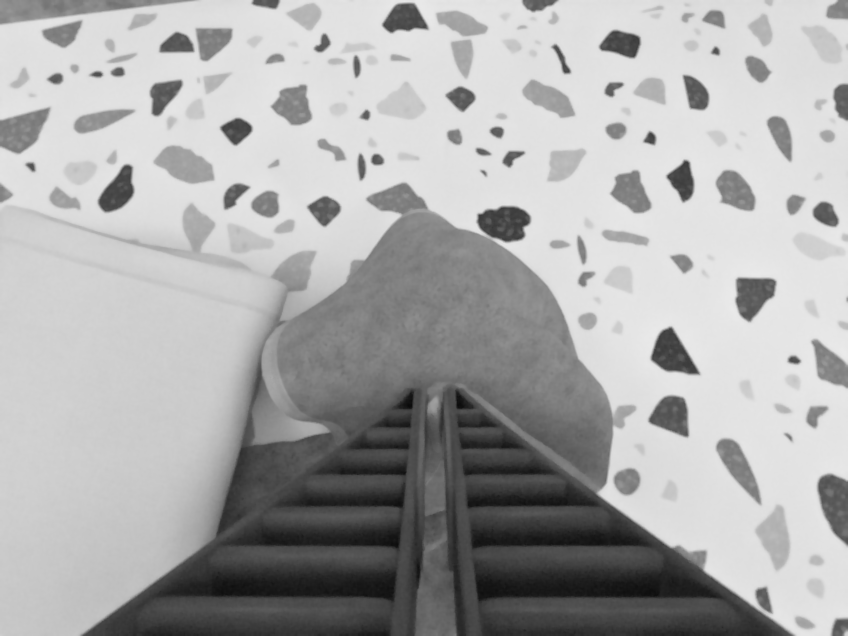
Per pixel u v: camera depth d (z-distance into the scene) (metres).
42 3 0.325
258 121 0.319
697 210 0.319
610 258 0.305
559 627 0.076
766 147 0.338
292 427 0.264
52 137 0.307
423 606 0.236
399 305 0.192
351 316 0.199
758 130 0.342
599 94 0.343
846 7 0.383
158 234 0.292
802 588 0.255
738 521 0.263
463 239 0.208
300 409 0.206
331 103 0.327
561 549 0.088
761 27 0.371
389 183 0.311
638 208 0.317
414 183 0.313
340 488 0.110
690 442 0.274
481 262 0.200
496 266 0.203
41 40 0.328
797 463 0.274
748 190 0.326
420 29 0.350
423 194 0.311
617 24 0.363
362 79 0.334
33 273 0.202
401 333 0.191
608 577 0.088
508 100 0.336
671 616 0.076
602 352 0.287
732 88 0.352
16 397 0.197
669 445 0.273
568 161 0.325
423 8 0.356
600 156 0.327
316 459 0.251
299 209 0.302
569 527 0.099
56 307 0.203
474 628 0.072
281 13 0.347
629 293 0.299
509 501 0.111
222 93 0.324
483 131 0.328
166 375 0.202
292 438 0.262
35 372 0.199
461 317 0.190
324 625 0.077
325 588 0.089
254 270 0.289
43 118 0.310
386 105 0.329
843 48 0.370
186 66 0.329
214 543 0.090
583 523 0.098
